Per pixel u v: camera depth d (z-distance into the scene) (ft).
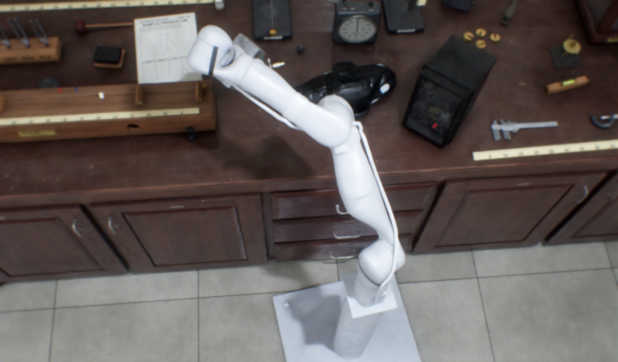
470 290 8.869
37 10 7.236
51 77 6.843
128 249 7.785
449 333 8.600
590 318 8.724
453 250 8.807
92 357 8.381
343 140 4.584
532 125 6.658
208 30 4.366
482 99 6.814
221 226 7.349
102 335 8.509
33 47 6.832
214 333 8.546
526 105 6.790
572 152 6.547
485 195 7.143
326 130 4.538
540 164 6.503
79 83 6.815
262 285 8.849
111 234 7.313
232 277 8.892
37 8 7.230
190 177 6.346
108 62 6.824
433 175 6.677
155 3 7.291
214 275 8.901
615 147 6.559
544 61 7.049
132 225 7.147
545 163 6.503
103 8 7.271
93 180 6.313
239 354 8.430
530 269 9.019
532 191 7.146
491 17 7.311
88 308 8.666
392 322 8.612
